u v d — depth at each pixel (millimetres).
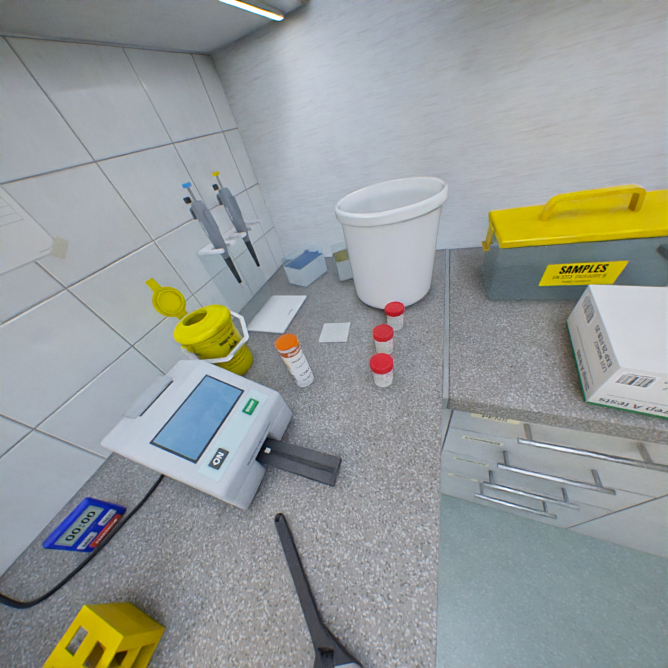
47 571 370
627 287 400
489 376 438
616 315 366
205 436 346
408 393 450
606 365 336
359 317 644
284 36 575
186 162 602
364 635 257
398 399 446
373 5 503
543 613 784
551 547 883
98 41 434
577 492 601
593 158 558
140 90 500
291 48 585
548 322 495
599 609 766
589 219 457
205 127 642
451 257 757
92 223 448
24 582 366
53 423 422
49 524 423
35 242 385
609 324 358
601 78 479
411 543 300
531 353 453
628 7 420
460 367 465
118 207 482
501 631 777
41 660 299
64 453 438
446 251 788
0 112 345
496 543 922
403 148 654
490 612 809
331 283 808
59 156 402
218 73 664
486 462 640
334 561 304
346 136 674
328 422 444
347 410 453
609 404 354
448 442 627
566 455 503
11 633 325
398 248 496
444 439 643
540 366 430
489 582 856
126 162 488
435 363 485
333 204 818
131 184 499
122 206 488
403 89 575
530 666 721
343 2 512
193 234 636
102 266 466
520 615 791
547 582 827
